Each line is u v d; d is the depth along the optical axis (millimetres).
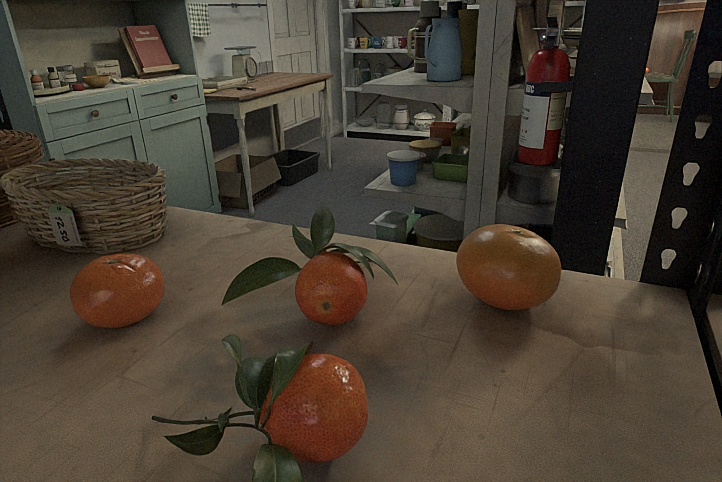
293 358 262
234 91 3028
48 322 409
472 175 1664
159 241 552
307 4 4561
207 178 2935
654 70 5721
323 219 406
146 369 351
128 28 2536
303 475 266
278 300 431
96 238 514
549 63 1251
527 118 1329
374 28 4876
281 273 404
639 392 317
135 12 2750
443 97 1626
